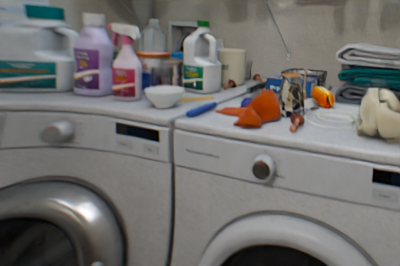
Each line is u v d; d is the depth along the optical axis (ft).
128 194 2.630
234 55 3.907
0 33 3.119
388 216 2.028
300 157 2.154
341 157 2.096
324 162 2.108
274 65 4.992
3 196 2.732
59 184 2.712
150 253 2.598
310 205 2.175
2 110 2.873
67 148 2.763
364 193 2.048
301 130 2.365
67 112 2.752
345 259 1.993
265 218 2.205
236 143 2.285
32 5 3.128
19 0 3.877
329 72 4.752
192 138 2.389
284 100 2.699
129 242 2.646
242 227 2.215
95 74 2.966
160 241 2.569
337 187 2.096
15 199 2.675
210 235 2.433
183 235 2.505
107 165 2.670
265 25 4.983
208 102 3.061
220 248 2.234
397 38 4.441
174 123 2.529
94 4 4.498
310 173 2.142
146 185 2.574
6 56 3.128
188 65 3.427
